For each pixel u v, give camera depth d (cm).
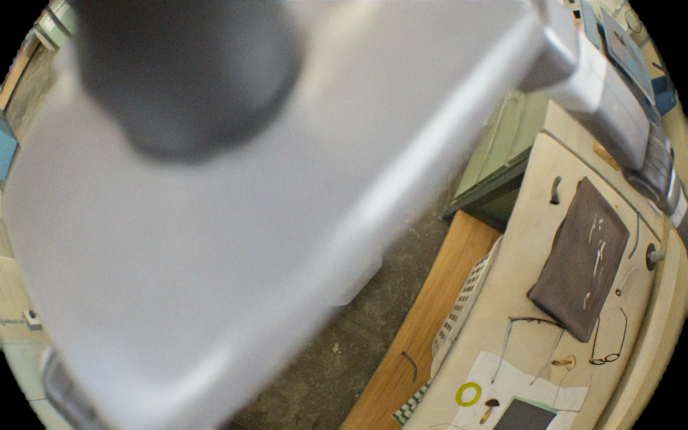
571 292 54.1
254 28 6.4
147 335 8.9
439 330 115.3
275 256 9.3
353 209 9.6
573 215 56.1
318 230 9.4
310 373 138.1
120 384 8.6
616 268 54.4
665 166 21.7
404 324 117.2
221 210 9.5
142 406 8.4
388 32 10.5
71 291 9.1
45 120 10.3
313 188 9.6
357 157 9.8
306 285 9.3
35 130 10.3
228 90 7.5
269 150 9.8
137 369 8.7
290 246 9.4
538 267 58.3
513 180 80.8
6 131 129.1
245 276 9.2
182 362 8.8
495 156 103.3
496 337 56.2
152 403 8.5
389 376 114.0
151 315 9.0
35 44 174.4
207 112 7.7
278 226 9.4
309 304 9.5
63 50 15.4
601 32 68.5
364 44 10.4
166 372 8.7
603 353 54.3
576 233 56.1
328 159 9.8
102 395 8.4
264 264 9.3
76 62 5.1
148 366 8.7
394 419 110.8
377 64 10.3
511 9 11.0
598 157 62.2
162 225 9.5
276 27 7.3
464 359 55.7
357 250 9.7
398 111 10.0
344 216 9.5
